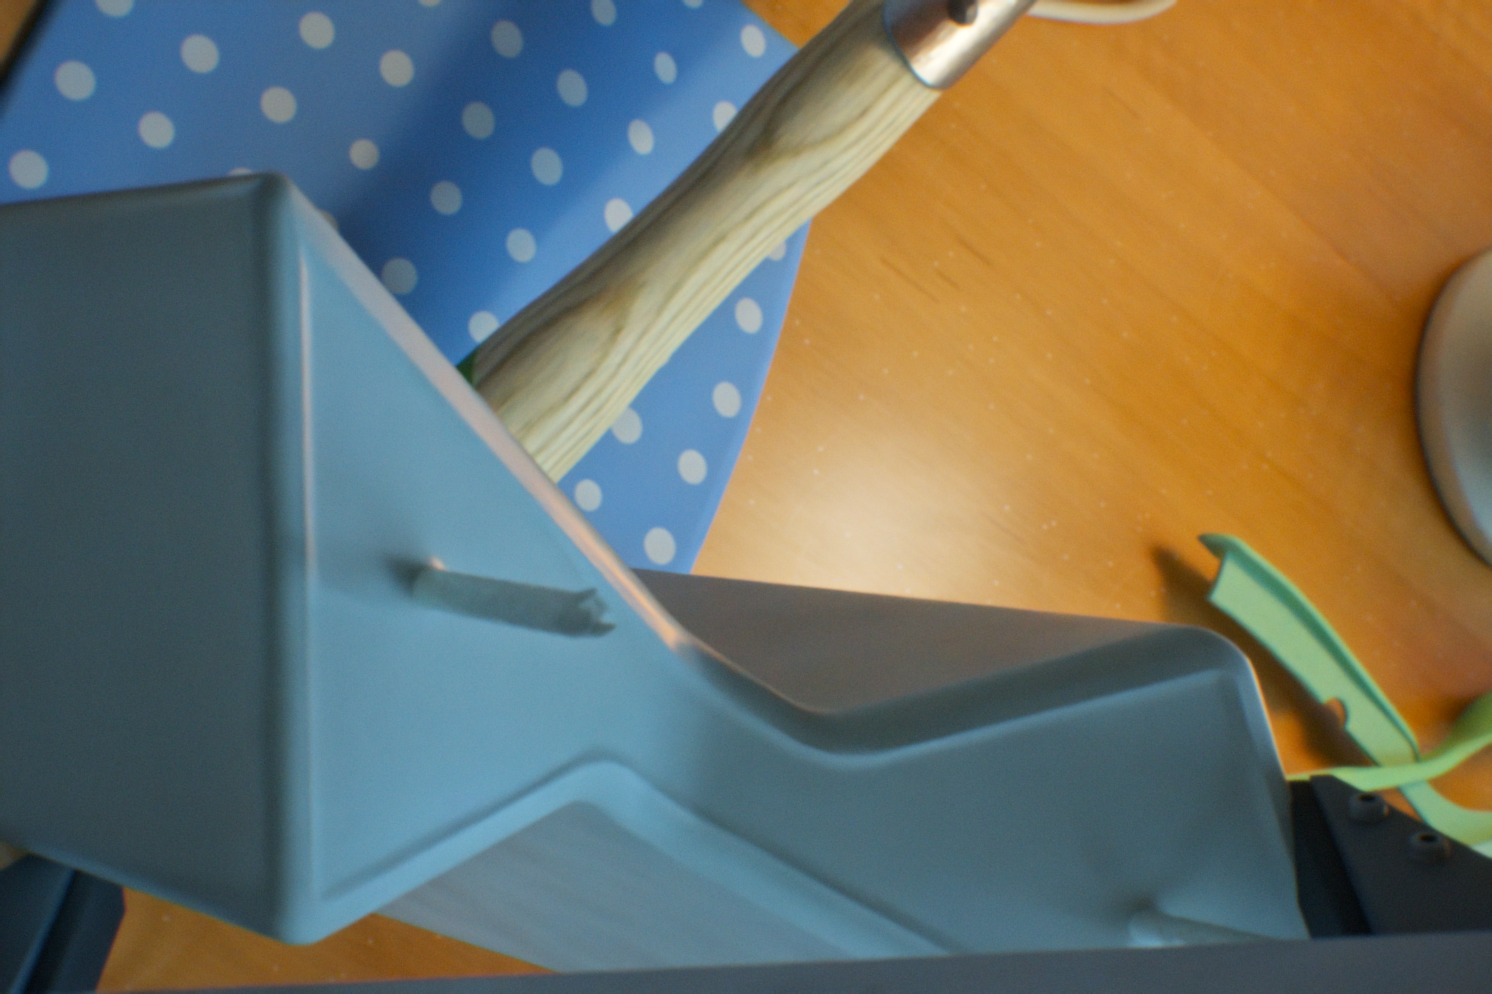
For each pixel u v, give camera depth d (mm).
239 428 168
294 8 679
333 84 683
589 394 653
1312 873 209
